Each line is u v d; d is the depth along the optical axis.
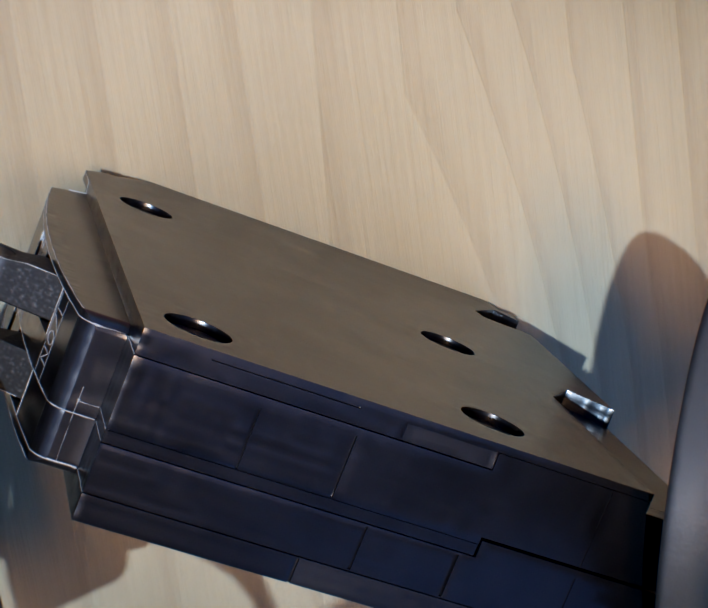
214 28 0.226
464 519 0.162
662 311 0.249
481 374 0.190
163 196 0.222
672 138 0.243
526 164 0.239
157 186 0.228
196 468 0.155
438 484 0.160
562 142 0.240
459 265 0.241
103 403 0.157
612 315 0.248
